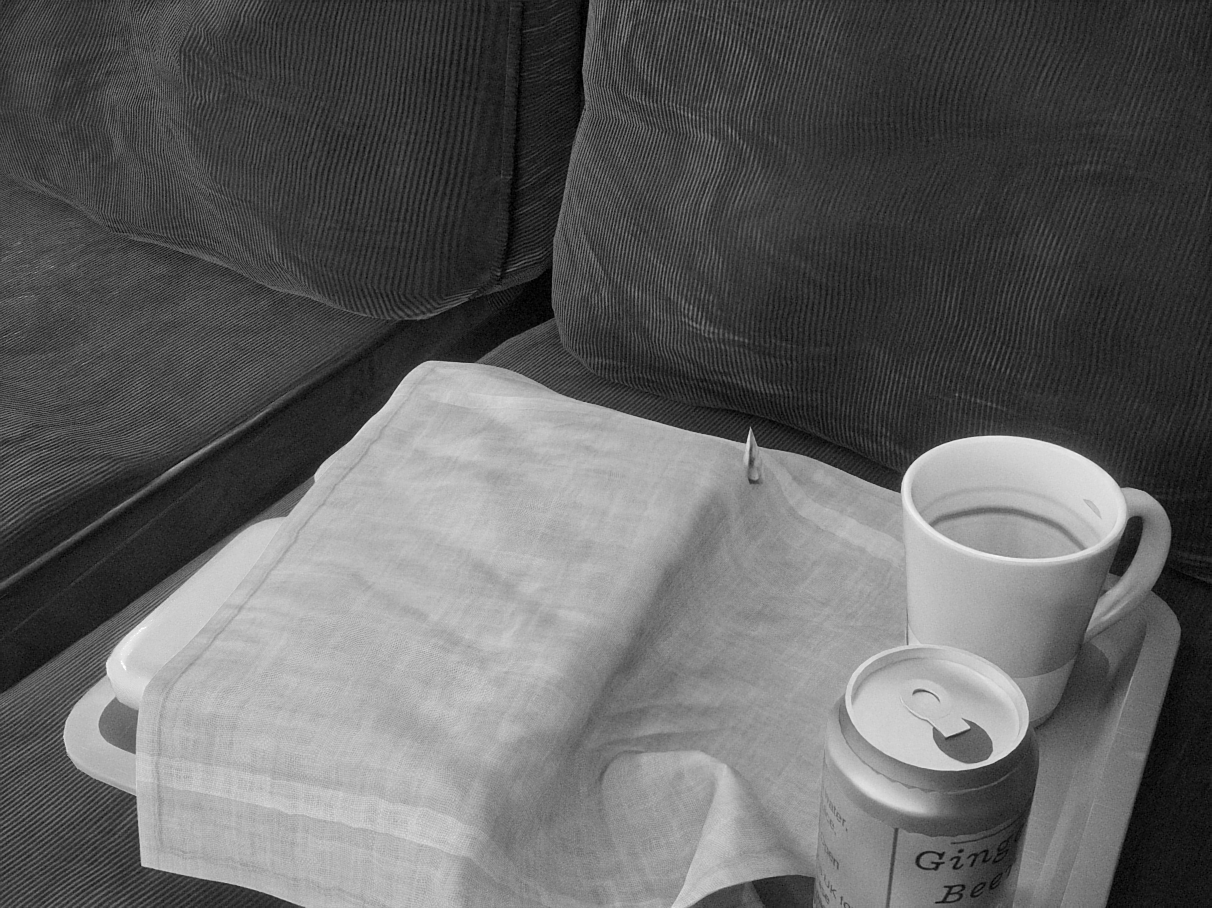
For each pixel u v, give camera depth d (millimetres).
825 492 697
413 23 838
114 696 597
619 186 790
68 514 738
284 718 530
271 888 533
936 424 705
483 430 686
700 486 645
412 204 863
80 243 995
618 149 798
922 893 445
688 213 745
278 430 834
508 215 890
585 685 553
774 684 621
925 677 460
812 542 680
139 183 939
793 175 704
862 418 736
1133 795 537
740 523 663
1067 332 637
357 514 637
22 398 830
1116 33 627
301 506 643
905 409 713
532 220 916
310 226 863
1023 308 652
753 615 658
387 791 506
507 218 890
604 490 639
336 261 866
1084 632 570
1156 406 635
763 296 727
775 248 712
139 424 813
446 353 945
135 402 833
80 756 569
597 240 805
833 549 677
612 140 804
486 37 846
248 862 535
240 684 545
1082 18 633
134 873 566
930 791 426
